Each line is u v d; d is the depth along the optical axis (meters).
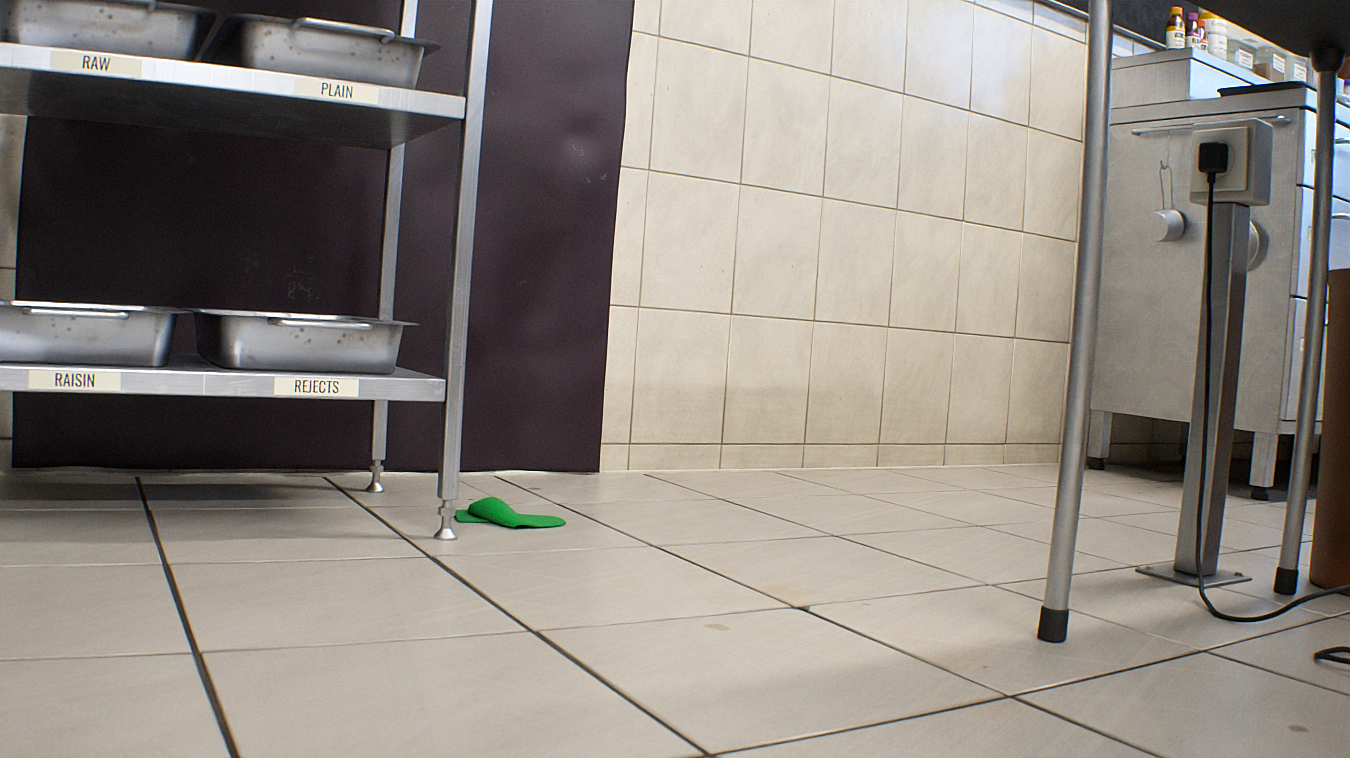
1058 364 2.592
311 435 1.693
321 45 1.206
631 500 1.713
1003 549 1.498
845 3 2.158
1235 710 0.834
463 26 1.750
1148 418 2.811
